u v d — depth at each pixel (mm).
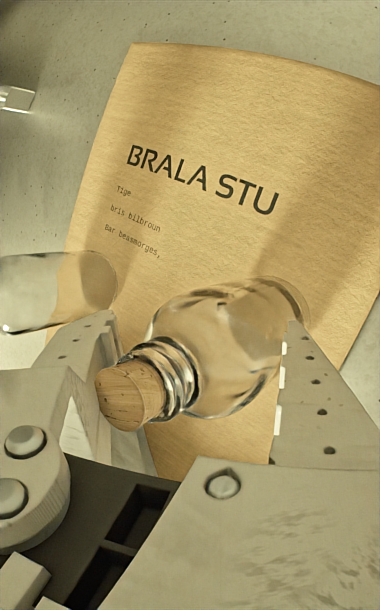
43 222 244
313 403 60
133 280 200
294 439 52
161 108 173
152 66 171
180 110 167
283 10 129
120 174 194
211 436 188
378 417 142
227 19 146
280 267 155
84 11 198
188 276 181
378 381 141
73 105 214
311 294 149
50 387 54
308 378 68
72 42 208
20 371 59
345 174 131
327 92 127
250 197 157
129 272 201
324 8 117
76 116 214
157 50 167
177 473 206
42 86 231
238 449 180
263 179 152
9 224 271
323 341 149
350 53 119
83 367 78
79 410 62
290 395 63
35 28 231
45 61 226
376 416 142
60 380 55
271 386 165
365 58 115
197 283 179
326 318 147
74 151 218
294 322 95
